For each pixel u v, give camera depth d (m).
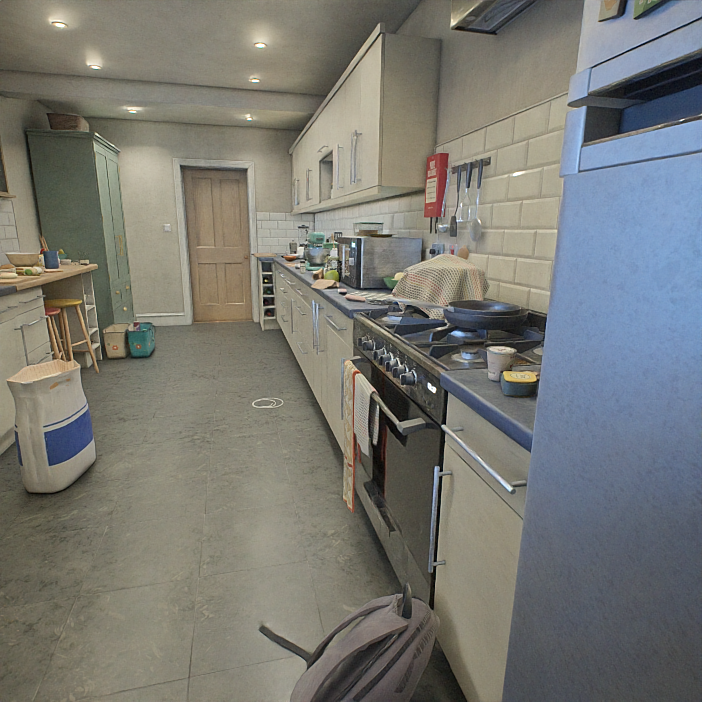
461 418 1.056
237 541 1.878
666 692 0.459
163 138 5.549
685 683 0.438
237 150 5.772
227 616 1.513
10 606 1.544
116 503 2.129
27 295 2.889
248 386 3.740
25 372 2.259
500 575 0.925
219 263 6.231
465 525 1.063
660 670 0.464
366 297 2.290
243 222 6.176
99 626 1.470
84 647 1.396
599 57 0.502
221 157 5.749
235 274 6.325
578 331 0.553
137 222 5.703
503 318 1.434
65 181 4.473
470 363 1.242
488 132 1.960
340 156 3.246
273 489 2.257
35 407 2.097
